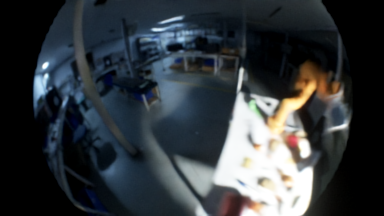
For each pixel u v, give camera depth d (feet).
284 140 1.597
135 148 4.232
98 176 2.266
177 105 7.229
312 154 0.638
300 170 0.742
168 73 13.471
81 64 1.389
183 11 7.476
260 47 18.944
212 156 3.912
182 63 14.309
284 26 6.168
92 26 3.266
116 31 8.235
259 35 17.519
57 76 3.752
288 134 1.638
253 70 13.540
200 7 6.467
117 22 5.460
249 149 1.678
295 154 1.174
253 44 19.573
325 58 3.825
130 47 16.113
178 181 3.002
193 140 4.724
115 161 3.364
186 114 6.379
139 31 14.074
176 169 3.462
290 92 7.759
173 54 12.689
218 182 1.234
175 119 6.042
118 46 13.742
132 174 3.012
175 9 6.579
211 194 1.062
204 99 7.675
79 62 1.305
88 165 2.489
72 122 3.995
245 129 2.132
